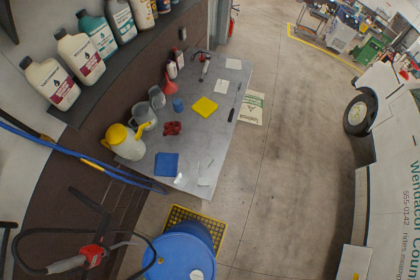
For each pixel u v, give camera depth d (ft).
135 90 2.931
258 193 5.608
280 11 13.591
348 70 9.822
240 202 5.444
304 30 11.052
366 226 3.240
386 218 2.663
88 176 2.262
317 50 10.430
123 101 2.687
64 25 1.051
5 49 0.544
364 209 3.636
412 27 1.859
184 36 3.759
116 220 3.481
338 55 10.677
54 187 1.555
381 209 2.965
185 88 3.771
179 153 3.054
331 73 9.222
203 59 4.123
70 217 1.909
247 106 6.929
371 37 7.865
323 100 7.909
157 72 3.478
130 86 2.730
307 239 4.858
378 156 4.240
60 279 1.520
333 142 6.742
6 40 0.516
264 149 6.409
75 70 1.159
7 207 0.805
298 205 5.438
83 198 1.803
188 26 3.953
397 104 3.605
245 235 4.944
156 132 3.219
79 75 1.231
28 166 1.117
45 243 1.341
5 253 0.597
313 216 5.245
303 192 5.663
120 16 1.395
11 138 0.860
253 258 4.589
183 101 3.595
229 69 4.159
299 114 7.302
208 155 3.070
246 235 4.944
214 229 4.751
